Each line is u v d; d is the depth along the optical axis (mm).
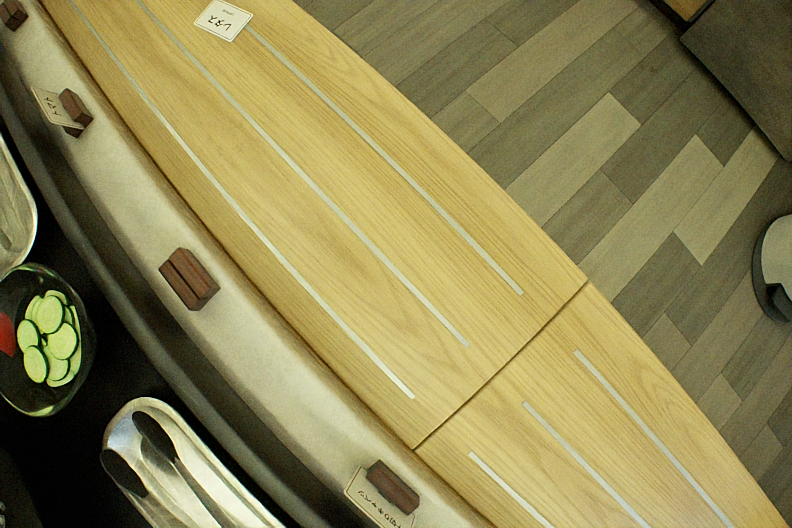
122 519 294
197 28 428
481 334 402
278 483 284
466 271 407
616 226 1170
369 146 416
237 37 427
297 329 402
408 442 394
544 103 1198
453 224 409
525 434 395
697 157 1189
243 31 427
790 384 1132
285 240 408
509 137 1189
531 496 390
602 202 1175
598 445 393
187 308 353
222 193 411
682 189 1180
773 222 1153
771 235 1118
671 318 1150
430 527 339
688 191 1180
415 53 1209
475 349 401
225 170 414
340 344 401
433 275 406
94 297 309
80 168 364
